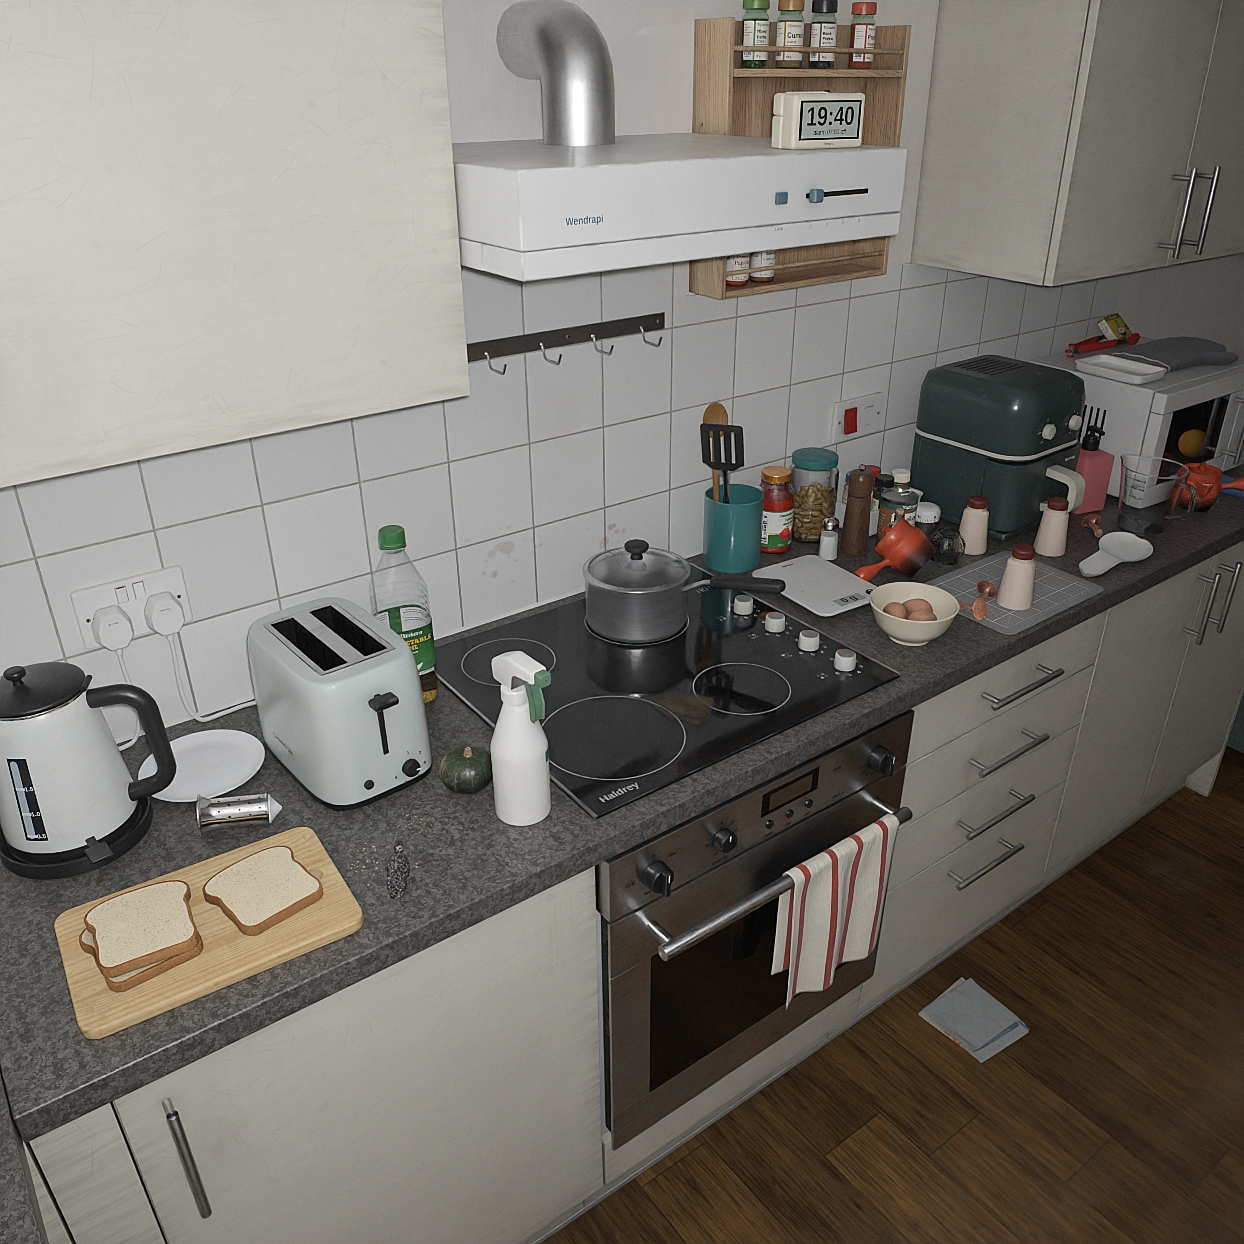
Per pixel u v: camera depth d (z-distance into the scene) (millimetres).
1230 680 2555
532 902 1296
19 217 905
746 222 1234
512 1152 1476
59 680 1202
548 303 1634
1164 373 2271
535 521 1783
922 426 2145
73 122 902
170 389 1038
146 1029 1032
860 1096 1987
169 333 1018
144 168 949
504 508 1733
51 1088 969
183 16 920
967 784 1892
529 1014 1378
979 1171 1845
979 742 1858
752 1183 1830
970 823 1963
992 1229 1749
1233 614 2393
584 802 1347
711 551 1964
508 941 1297
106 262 960
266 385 1095
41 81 876
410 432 1576
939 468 2143
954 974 2256
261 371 1087
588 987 1434
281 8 966
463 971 1268
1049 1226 1752
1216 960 2282
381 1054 1237
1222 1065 2036
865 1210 1783
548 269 1099
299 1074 1169
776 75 1634
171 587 1434
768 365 1974
